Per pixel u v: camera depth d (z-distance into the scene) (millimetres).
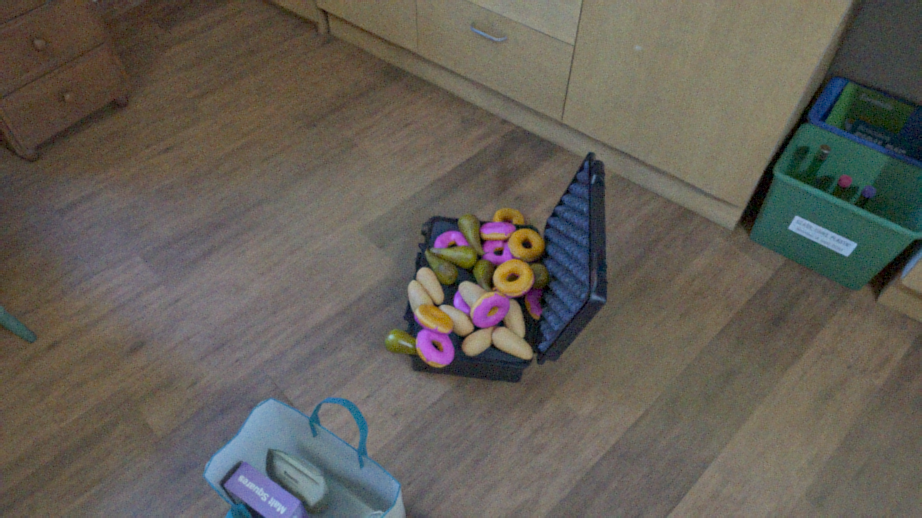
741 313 1908
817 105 2021
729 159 1875
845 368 1803
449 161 2273
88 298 1903
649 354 1820
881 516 1561
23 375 1750
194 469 1603
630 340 1846
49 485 1574
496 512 1552
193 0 2859
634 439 1668
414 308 1709
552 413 1708
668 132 1944
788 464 1635
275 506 1305
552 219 1865
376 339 1835
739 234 2092
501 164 2268
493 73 2226
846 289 1966
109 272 1961
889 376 1790
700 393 1750
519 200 2166
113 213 2104
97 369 1764
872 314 1913
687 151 1946
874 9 1961
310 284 1946
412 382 1756
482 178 2226
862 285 1936
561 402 1727
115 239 2039
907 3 1900
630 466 1625
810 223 1890
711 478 1610
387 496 1405
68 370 1761
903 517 1560
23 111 2093
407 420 1690
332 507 1551
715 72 1733
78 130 2339
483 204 2153
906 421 1710
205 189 2174
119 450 1629
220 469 1342
